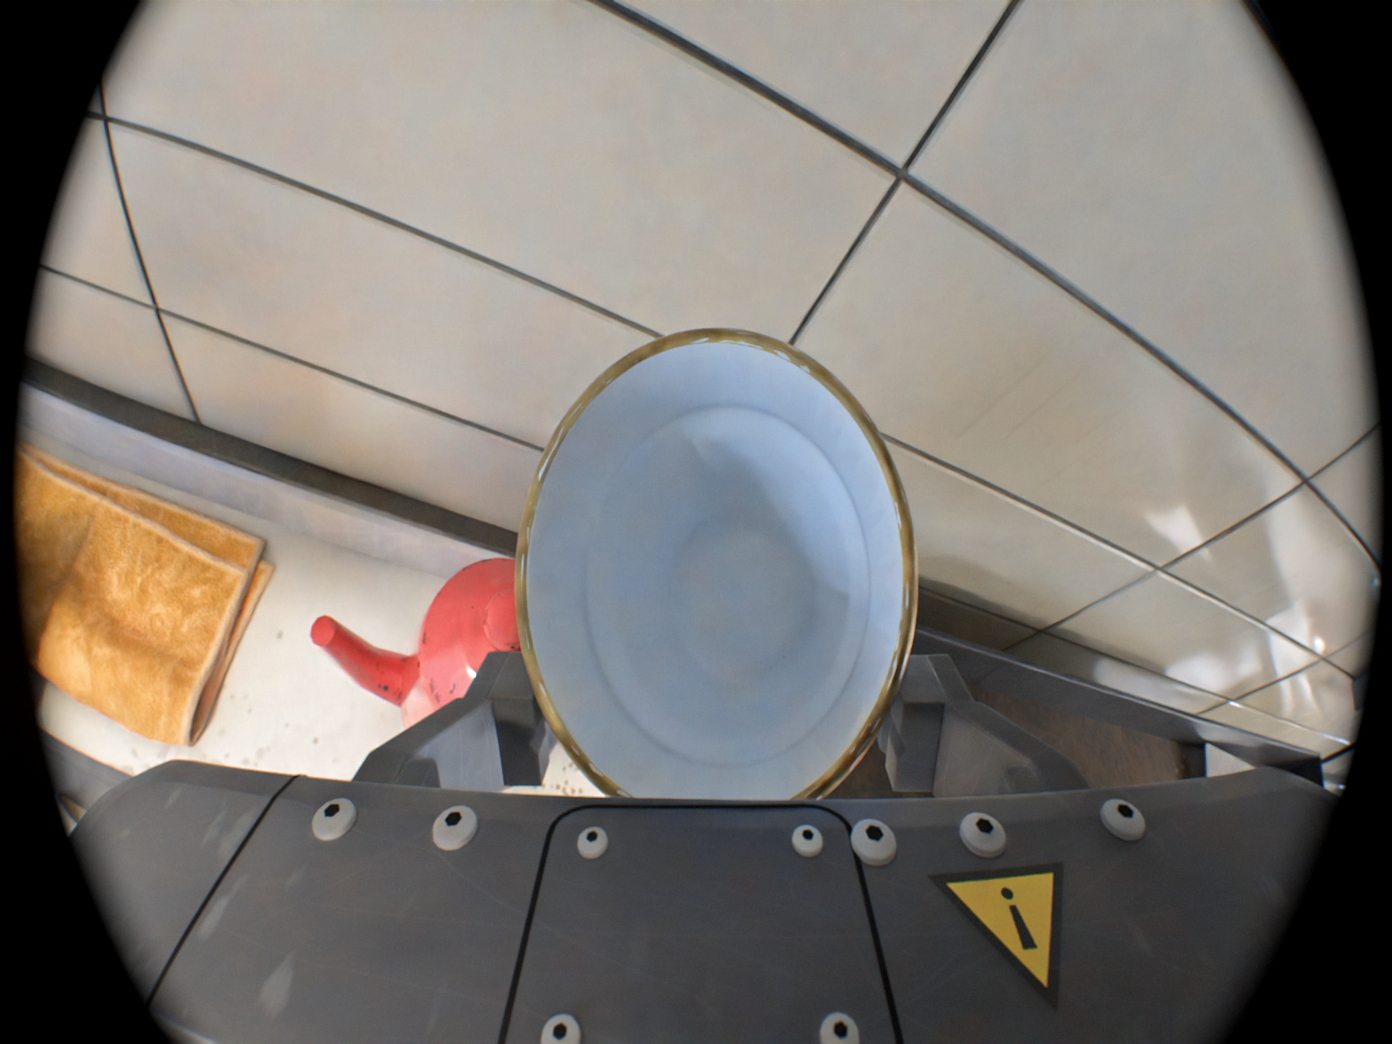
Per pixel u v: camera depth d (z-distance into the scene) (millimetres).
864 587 142
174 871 68
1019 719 362
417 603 408
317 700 361
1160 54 158
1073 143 183
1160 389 256
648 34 175
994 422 285
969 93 177
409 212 227
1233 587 378
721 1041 56
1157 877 68
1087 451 293
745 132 195
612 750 122
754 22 170
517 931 66
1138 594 396
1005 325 242
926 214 210
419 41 179
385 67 185
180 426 339
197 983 56
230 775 84
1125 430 279
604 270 241
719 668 193
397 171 214
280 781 84
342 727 361
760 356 120
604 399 125
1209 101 164
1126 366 249
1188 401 259
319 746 352
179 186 220
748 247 227
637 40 176
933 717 116
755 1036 56
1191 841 71
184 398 327
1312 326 216
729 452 166
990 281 227
